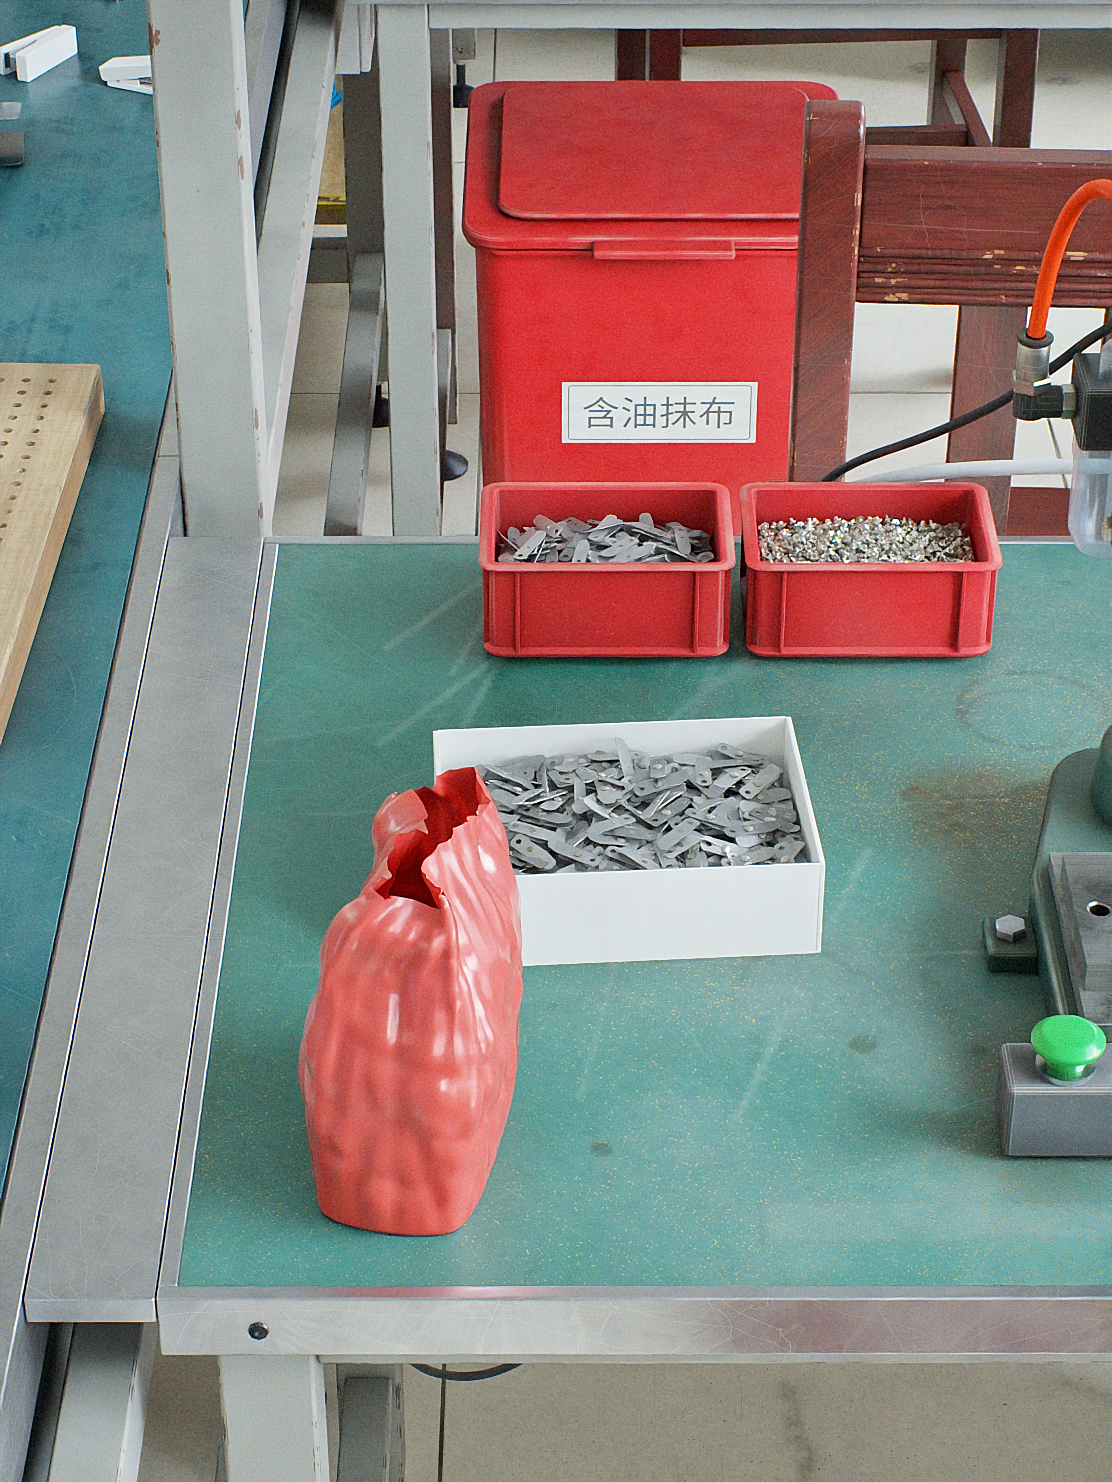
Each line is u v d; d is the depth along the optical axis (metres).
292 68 2.531
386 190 2.648
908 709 1.671
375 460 3.429
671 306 2.844
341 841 1.576
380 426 3.486
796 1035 1.455
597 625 1.693
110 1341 1.389
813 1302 1.317
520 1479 2.248
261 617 1.743
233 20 1.720
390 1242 1.344
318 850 1.570
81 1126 1.402
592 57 4.328
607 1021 1.463
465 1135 1.321
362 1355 1.367
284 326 2.169
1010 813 1.596
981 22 2.581
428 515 2.814
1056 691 1.685
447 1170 1.327
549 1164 1.384
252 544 1.806
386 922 1.280
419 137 2.623
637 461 2.931
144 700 1.676
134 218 2.155
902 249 1.895
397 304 2.704
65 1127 1.402
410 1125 1.315
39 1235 1.346
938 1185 1.373
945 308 3.721
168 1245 1.341
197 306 1.811
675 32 3.349
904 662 1.708
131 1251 1.338
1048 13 2.577
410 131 2.620
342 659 1.710
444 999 1.294
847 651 1.700
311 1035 1.311
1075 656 1.713
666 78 3.374
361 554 1.799
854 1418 2.295
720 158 2.911
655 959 1.499
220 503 1.879
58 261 2.101
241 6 1.754
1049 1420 2.294
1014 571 1.784
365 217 3.360
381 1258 1.336
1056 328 3.680
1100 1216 1.357
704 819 1.520
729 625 1.738
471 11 2.575
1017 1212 1.359
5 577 1.718
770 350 2.869
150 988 1.481
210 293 1.806
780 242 2.798
